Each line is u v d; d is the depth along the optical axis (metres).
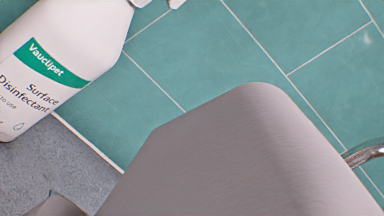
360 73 0.722
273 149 0.051
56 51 0.539
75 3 0.528
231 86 0.723
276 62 0.706
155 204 0.056
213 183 0.052
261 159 0.050
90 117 0.737
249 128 0.058
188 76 0.711
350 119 0.764
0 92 0.560
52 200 0.087
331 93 0.738
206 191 0.052
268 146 0.052
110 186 0.750
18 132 0.606
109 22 0.539
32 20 0.533
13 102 0.570
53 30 0.528
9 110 0.576
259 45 0.691
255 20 0.672
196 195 0.052
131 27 0.668
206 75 0.711
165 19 0.664
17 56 0.541
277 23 0.675
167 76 0.709
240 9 0.663
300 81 0.724
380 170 0.822
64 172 0.683
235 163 0.053
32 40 0.533
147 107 0.734
